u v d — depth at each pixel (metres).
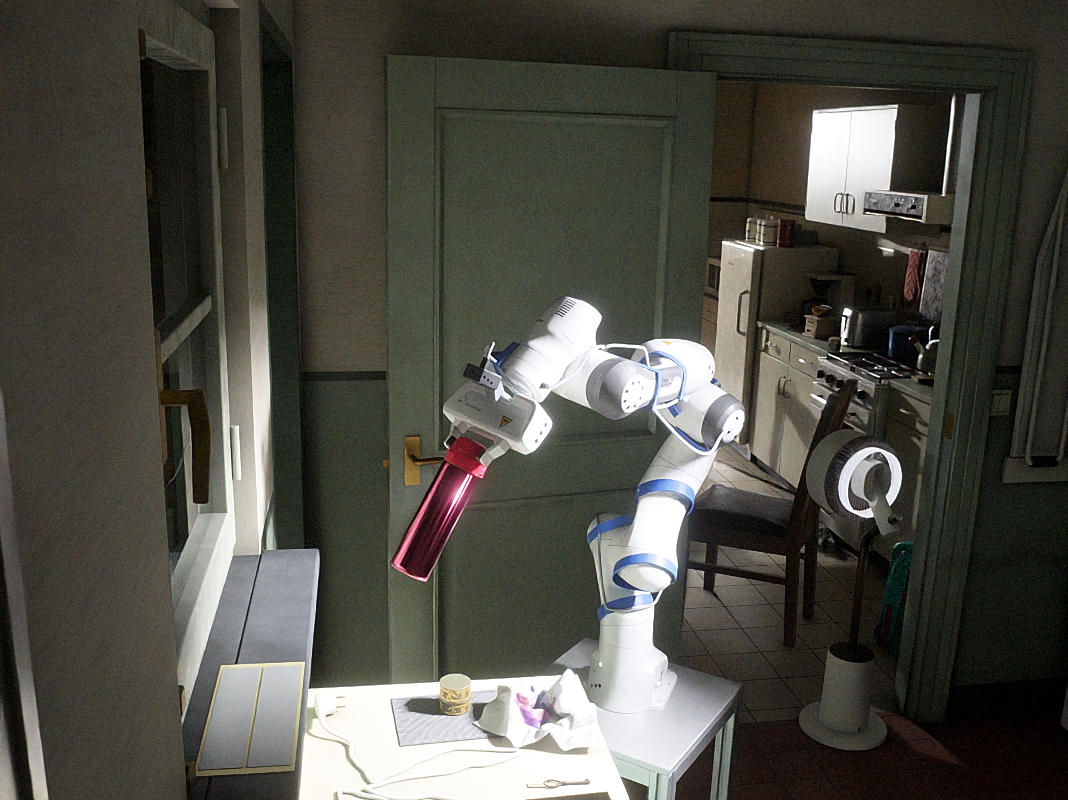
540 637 2.891
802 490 3.722
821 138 5.631
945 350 3.162
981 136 2.947
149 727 0.739
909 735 3.286
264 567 1.517
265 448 1.690
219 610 1.372
